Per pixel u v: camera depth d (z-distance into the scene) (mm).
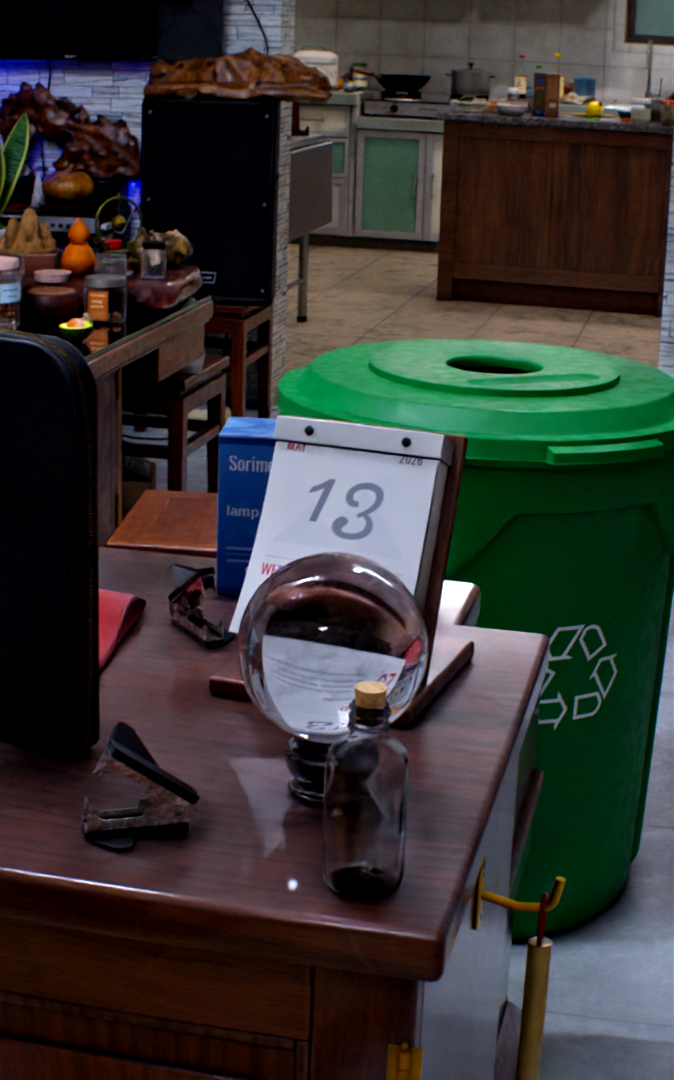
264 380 5464
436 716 1073
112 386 3823
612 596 2310
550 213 7706
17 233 3919
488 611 2266
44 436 947
